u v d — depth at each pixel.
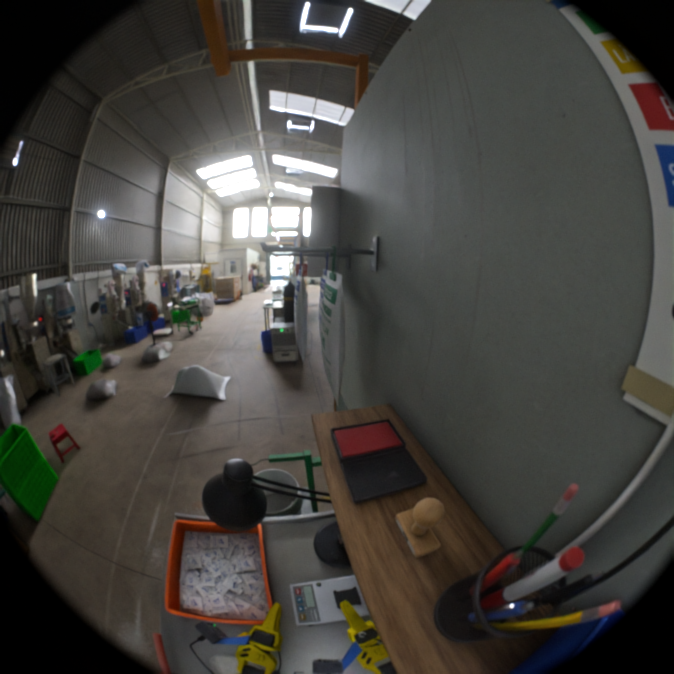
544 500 0.116
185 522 0.391
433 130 0.236
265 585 0.281
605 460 0.072
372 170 0.473
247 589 0.271
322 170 9.966
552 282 0.134
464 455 0.239
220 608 0.185
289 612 0.236
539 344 0.151
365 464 0.296
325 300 0.503
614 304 0.081
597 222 0.082
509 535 0.138
